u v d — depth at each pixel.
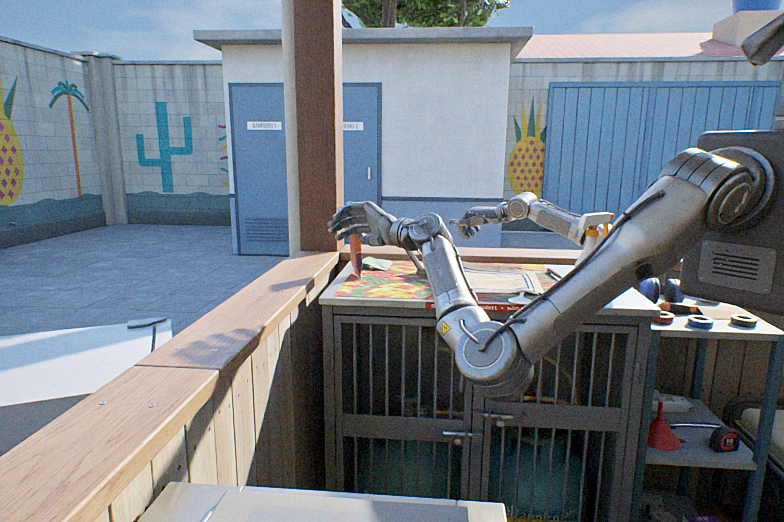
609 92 8.311
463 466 1.502
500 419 1.410
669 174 0.838
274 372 1.273
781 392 1.911
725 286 0.917
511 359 0.800
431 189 6.480
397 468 1.663
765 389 1.453
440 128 6.319
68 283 5.404
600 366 1.733
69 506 0.560
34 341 1.434
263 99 6.397
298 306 1.465
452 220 1.797
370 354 1.465
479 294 1.454
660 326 1.452
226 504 0.665
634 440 1.437
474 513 0.673
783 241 0.843
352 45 6.213
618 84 8.258
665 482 2.024
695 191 0.794
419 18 11.191
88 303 4.726
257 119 6.454
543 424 1.456
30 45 7.525
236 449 1.045
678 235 0.794
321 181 1.890
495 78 6.146
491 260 1.886
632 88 8.269
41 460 0.641
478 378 0.809
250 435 1.120
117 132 9.161
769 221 0.855
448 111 6.270
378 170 6.460
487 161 6.350
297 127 1.858
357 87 6.268
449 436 1.489
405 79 6.238
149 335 1.486
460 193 6.458
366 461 1.724
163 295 5.001
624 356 1.411
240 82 6.419
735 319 1.466
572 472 1.656
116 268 6.086
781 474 1.523
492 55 6.097
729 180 0.784
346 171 6.488
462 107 6.246
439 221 1.058
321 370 1.776
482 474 1.502
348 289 1.493
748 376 1.909
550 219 1.587
